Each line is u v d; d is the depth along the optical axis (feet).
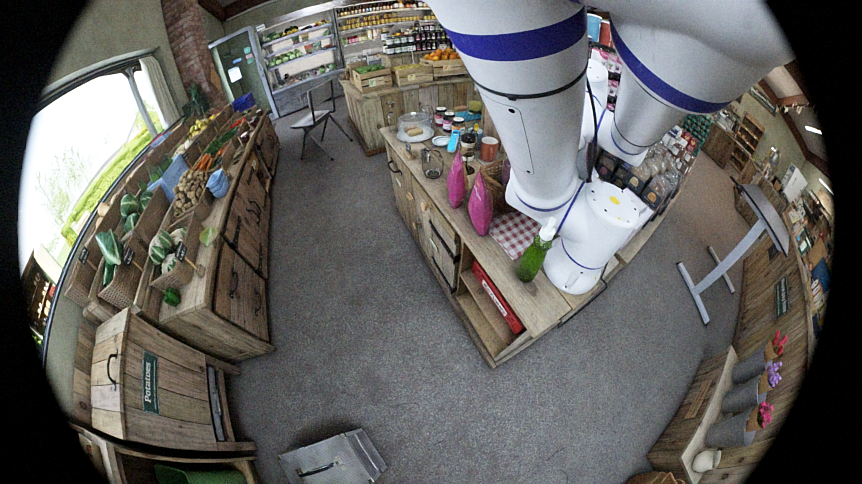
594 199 1.416
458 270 3.211
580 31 0.346
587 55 0.451
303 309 4.053
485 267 2.212
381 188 6.328
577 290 1.830
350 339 3.674
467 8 0.337
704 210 5.043
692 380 1.922
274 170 7.055
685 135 3.294
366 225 5.443
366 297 4.220
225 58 8.298
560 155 0.885
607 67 1.790
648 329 3.072
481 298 2.923
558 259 1.916
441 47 6.884
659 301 3.389
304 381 3.115
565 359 3.130
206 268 2.276
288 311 4.014
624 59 0.338
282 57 10.536
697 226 4.579
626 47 0.287
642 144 0.838
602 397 2.512
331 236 5.277
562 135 0.742
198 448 1.036
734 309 2.319
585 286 1.792
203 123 4.318
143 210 2.084
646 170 2.005
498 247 2.326
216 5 5.282
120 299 1.163
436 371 3.275
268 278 4.536
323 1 9.643
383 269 4.620
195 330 2.130
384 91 6.286
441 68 6.573
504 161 2.384
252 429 2.326
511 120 0.729
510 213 2.559
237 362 3.176
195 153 3.811
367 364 3.379
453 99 7.444
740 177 5.134
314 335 3.705
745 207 4.171
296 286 4.401
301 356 3.421
